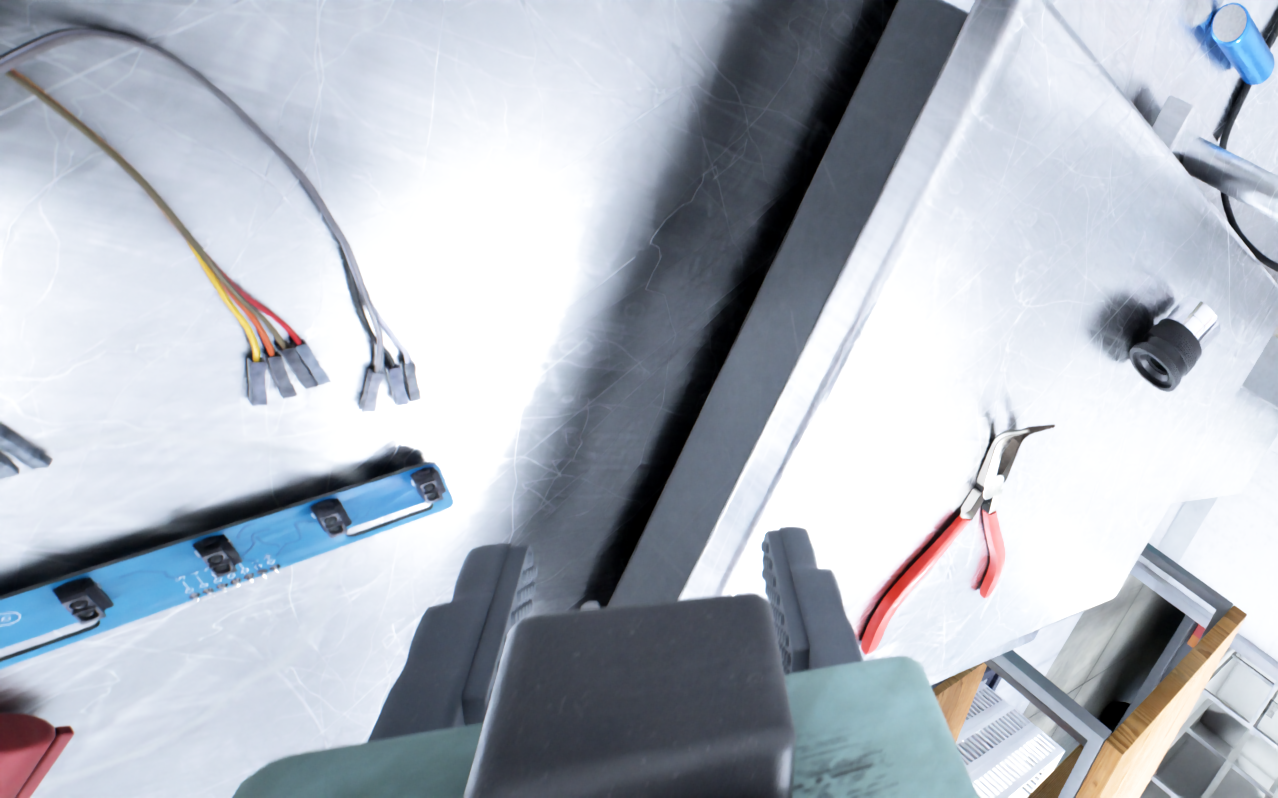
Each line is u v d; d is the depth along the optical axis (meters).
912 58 0.273
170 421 0.185
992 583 0.454
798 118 0.277
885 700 0.131
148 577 0.192
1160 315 0.464
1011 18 0.244
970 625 0.480
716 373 0.308
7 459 0.165
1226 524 3.826
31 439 0.168
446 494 0.241
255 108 0.169
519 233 0.224
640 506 0.312
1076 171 0.311
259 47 0.165
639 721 0.090
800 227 0.287
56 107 0.145
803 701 0.126
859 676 0.135
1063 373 0.399
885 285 0.258
